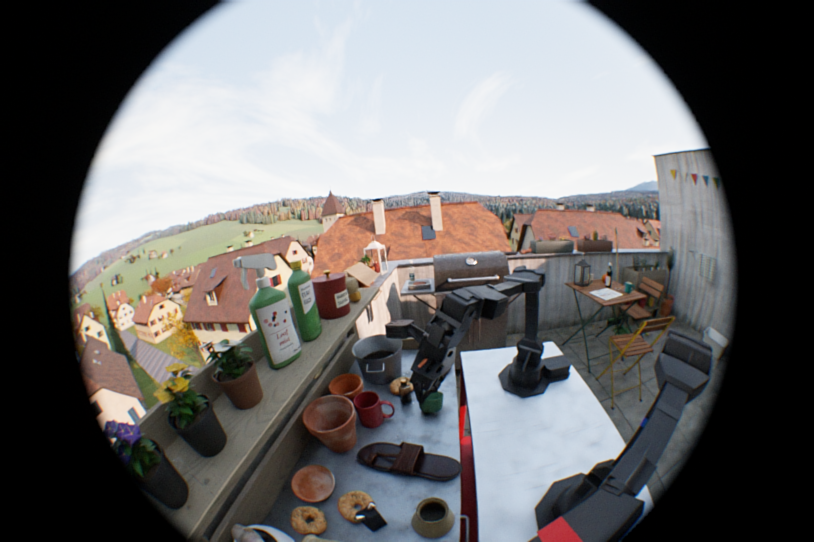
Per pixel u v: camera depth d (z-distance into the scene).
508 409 0.608
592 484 0.184
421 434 0.574
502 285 0.481
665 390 0.097
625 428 0.830
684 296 1.436
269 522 0.246
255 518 0.227
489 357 0.913
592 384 1.423
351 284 0.895
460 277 1.755
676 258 1.605
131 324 37.791
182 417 0.160
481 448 0.489
